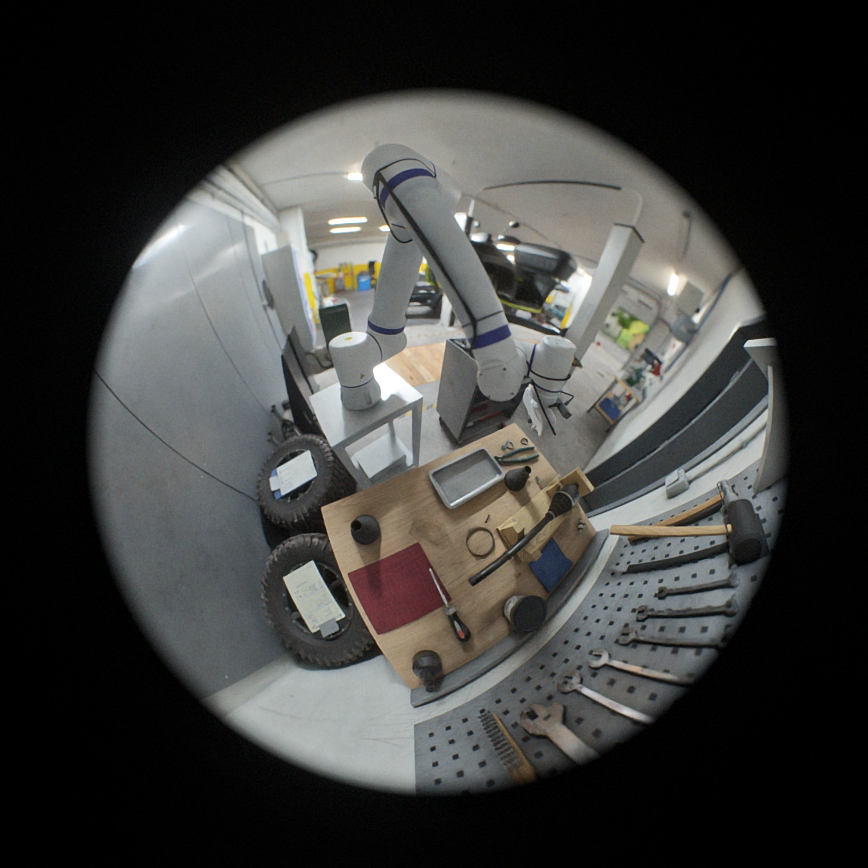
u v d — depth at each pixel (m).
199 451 0.395
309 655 0.290
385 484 0.523
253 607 0.336
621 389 3.815
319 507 0.806
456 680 0.185
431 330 3.383
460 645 0.274
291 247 1.073
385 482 0.527
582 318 1.266
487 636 0.290
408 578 0.375
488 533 0.469
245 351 0.919
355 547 0.403
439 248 0.199
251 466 0.842
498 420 1.761
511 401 1.647
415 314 4.060
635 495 0.440
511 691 0.113
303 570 0.541
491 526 0.482
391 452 1.221
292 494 0.833
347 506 0.465
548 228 1.872
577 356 1.609
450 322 3.503
